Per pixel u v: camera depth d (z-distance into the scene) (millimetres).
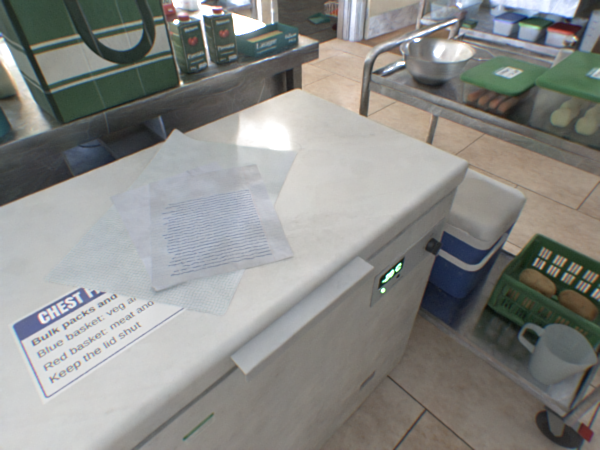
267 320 540
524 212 1989
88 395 457
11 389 464
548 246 1332
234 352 516
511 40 2406
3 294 569
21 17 718
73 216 697
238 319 533
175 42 1016
